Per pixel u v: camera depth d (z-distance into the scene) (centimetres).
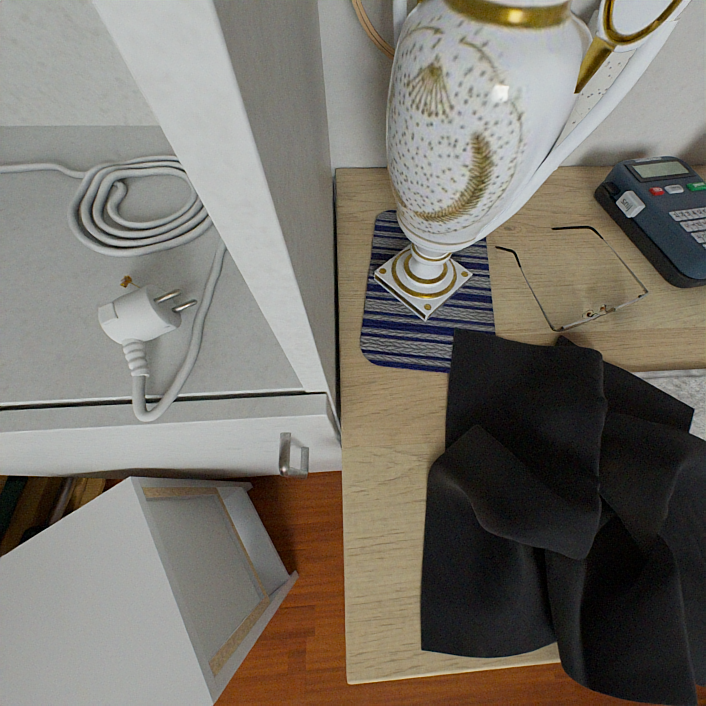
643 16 12.3
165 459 39.0
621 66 30.0
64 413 21.3
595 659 20.2
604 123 41.9
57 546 40.3
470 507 25.2
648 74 37.0
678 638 19.1
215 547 55.6
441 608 22.2
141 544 40.7
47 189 30.8
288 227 9.6
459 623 21.9
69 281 25.9
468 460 25.8
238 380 22.4
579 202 43.1
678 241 34.8
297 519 89.7
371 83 36.1
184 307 23.5
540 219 41.3
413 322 33.0
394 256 35.2
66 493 75.5
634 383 30.3
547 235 39.9
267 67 7.8
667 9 11.8
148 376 21.7
